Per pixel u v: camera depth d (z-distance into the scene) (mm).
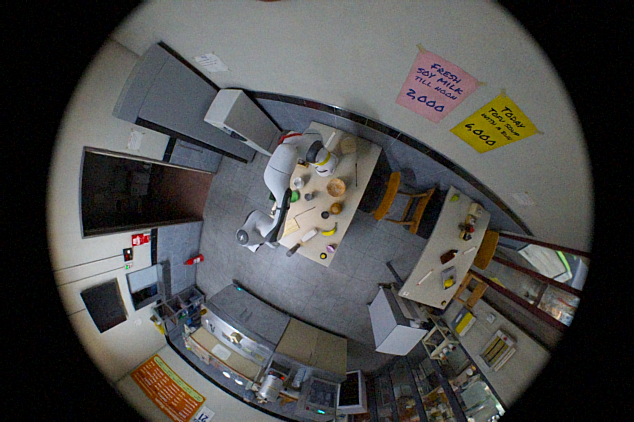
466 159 676
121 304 785
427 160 989
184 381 1177
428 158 954
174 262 1883
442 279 1126
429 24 172
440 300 1142
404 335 1085
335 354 1616
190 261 2136
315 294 2115
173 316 1563
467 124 449
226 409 1100
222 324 1424
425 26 186
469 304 1063
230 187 2256
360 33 313
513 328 474
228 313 1579
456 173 884
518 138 276
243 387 1771
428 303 1166
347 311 2052
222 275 2390
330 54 466
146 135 903
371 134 1077
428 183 1401
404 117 696
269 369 1226
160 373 975
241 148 1801
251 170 2180
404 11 170
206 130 1164
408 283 1198
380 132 977
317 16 279
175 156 1398
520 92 144
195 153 1695
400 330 1091
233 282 2354
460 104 385
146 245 1292
